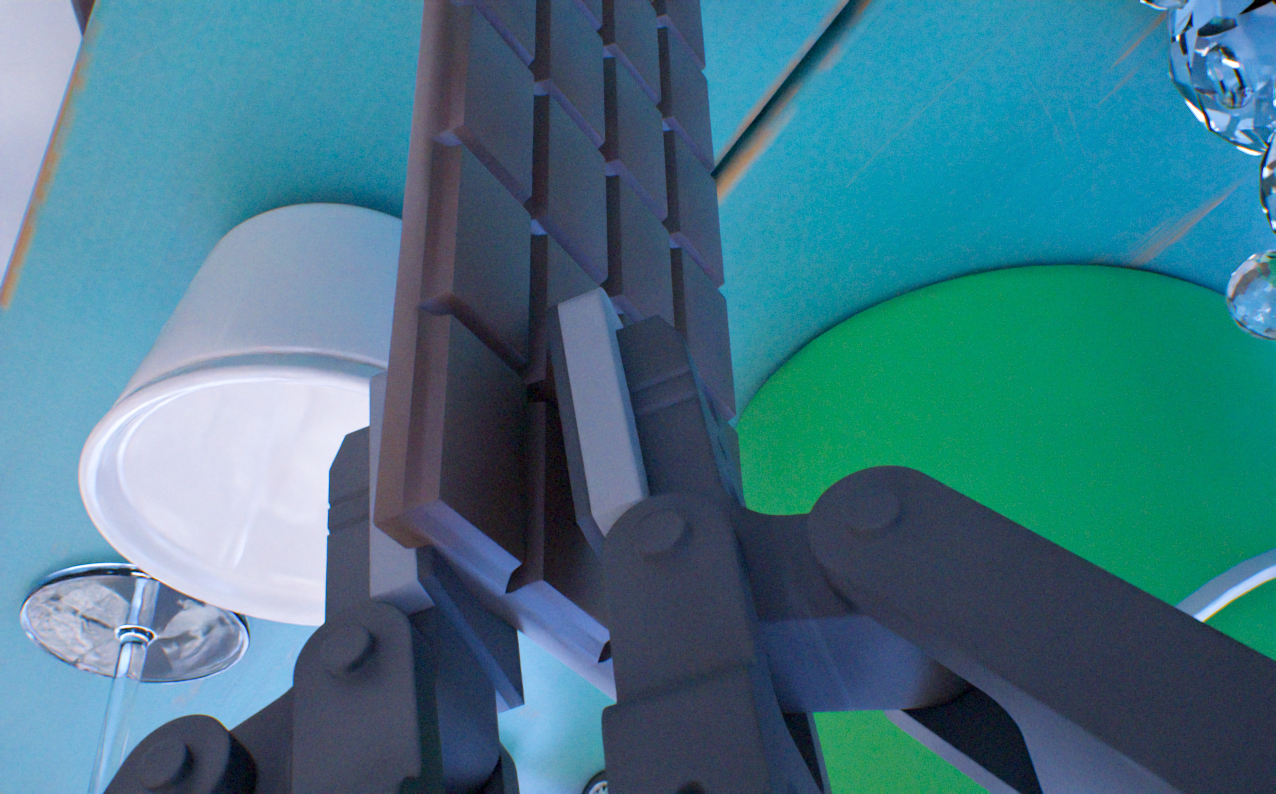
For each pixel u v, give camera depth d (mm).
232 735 138
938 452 320
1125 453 308
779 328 366
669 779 110
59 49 417
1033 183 329
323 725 133
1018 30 296
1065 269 344
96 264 346
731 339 369
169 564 325
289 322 284
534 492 162
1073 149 321
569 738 541
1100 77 306
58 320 361
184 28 294
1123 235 342
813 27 295
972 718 133
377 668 136
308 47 298
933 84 307
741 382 382
